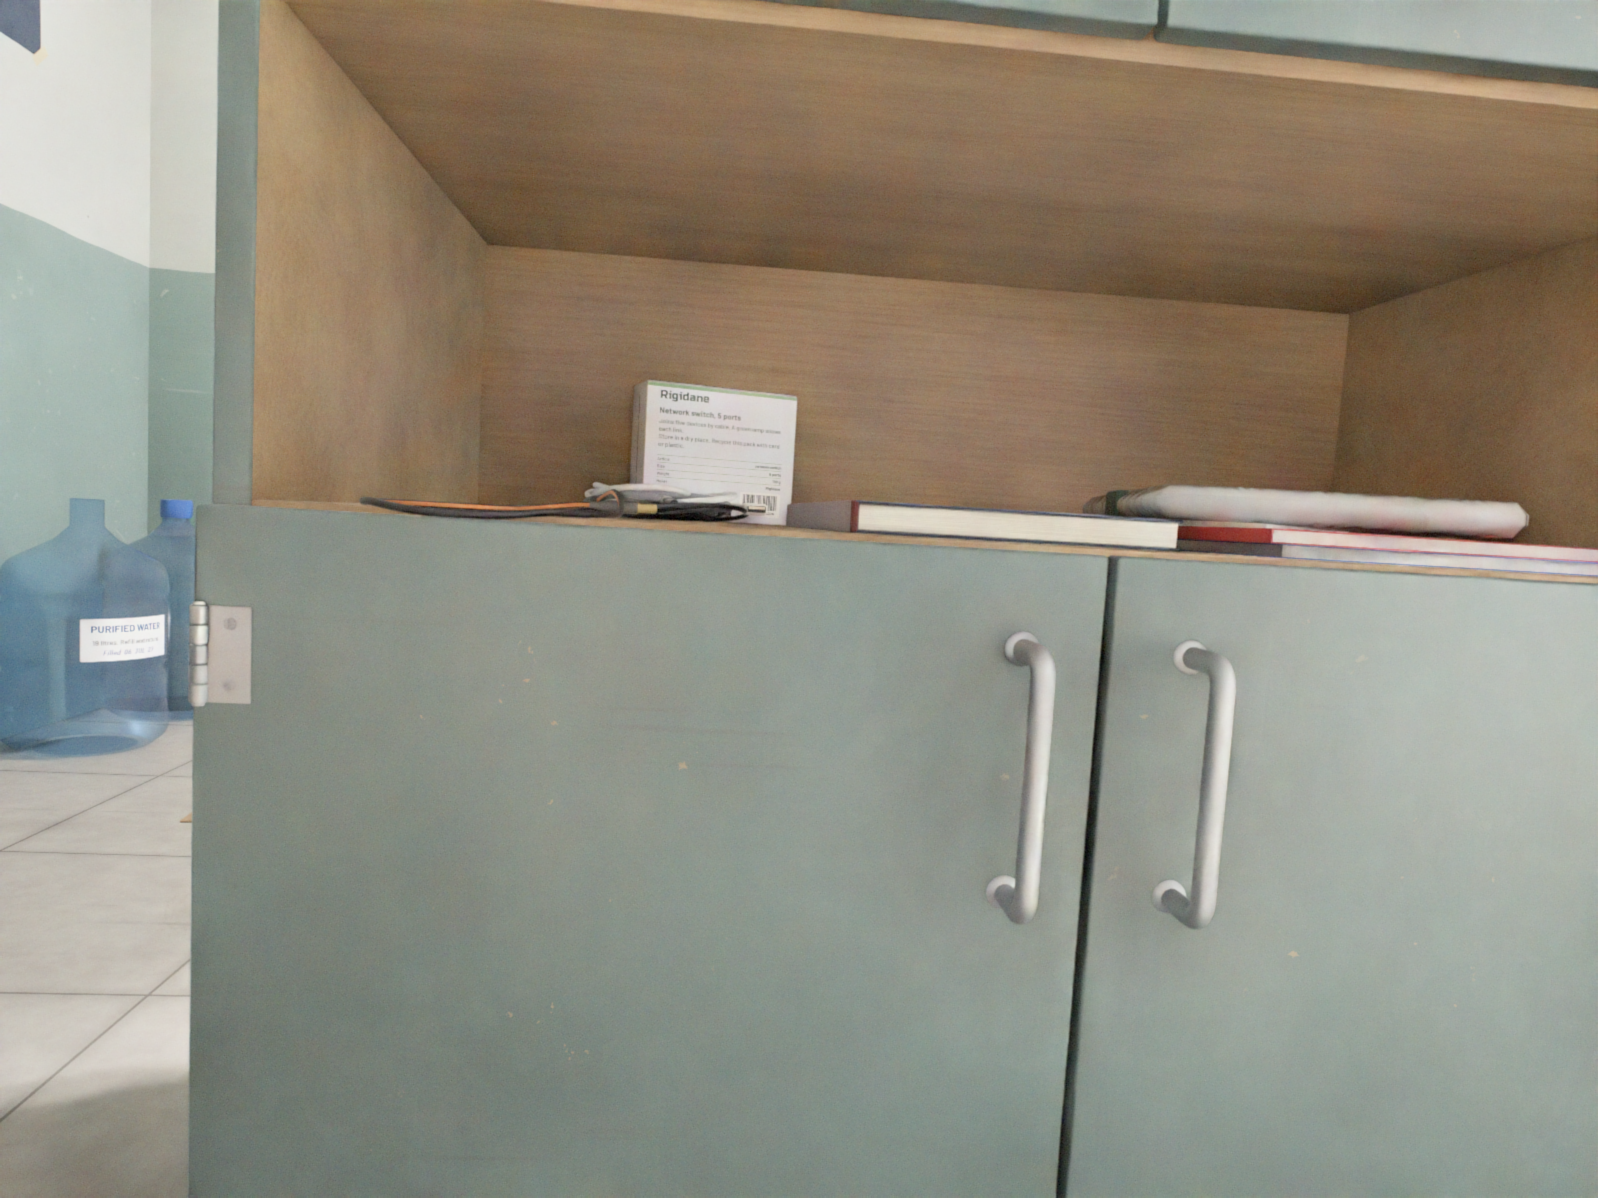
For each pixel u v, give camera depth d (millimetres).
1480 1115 532
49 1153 765
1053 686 453
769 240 843
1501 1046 529
